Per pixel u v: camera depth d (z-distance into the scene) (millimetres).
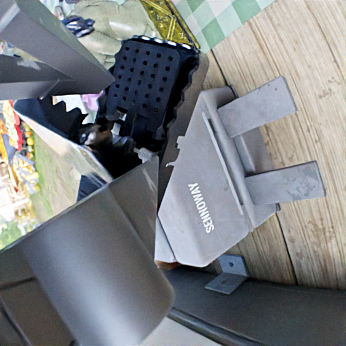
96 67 87
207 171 223
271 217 284
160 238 240
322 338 182
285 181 209
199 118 229
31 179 7242
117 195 53
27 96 82
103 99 137
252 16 217
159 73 115
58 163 4431
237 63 251
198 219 209
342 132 193
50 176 5526
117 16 233
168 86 114
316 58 188
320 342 179
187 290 376
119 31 241
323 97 196
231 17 234
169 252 240
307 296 247
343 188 207
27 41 60
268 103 197
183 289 384
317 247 246
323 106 199
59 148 101
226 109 233
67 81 87
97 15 221
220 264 390
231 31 241
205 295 342
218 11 243
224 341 244
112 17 231
